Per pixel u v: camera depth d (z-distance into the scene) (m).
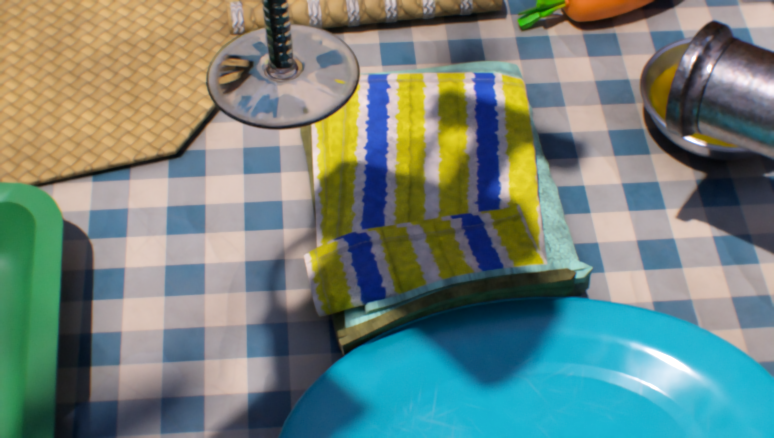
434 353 0.692
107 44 0.878
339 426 0.662
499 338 0.699
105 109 0.839
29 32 0.886
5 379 0.713
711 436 0.671
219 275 0.765
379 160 0.799
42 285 0.709
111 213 0.794
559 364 0.699
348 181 0.788
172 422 0.702
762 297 0.761
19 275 0.756
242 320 0.745
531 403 0.686
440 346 0.694
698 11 0.920
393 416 0.677
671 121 0.702
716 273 0.772
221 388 0.716
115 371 0.722
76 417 0.703
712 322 0.749
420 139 0.810
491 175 0.792
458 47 0.892
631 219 0.797
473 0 0.893
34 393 0.666
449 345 0.695
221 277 0.764
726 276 0.771
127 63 0.866
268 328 0.742
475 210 0.774
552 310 0.707
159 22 0.892
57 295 0.705
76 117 0.835
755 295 0.762
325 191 0.791
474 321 0.702
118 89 0.851
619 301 0.758
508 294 0.700
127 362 0.726
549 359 0.700
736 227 0.795
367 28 0.903
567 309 0.708
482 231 0.758
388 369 0.684
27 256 0.754
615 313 0.706
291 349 0.733
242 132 0.839
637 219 0.797
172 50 0.874
